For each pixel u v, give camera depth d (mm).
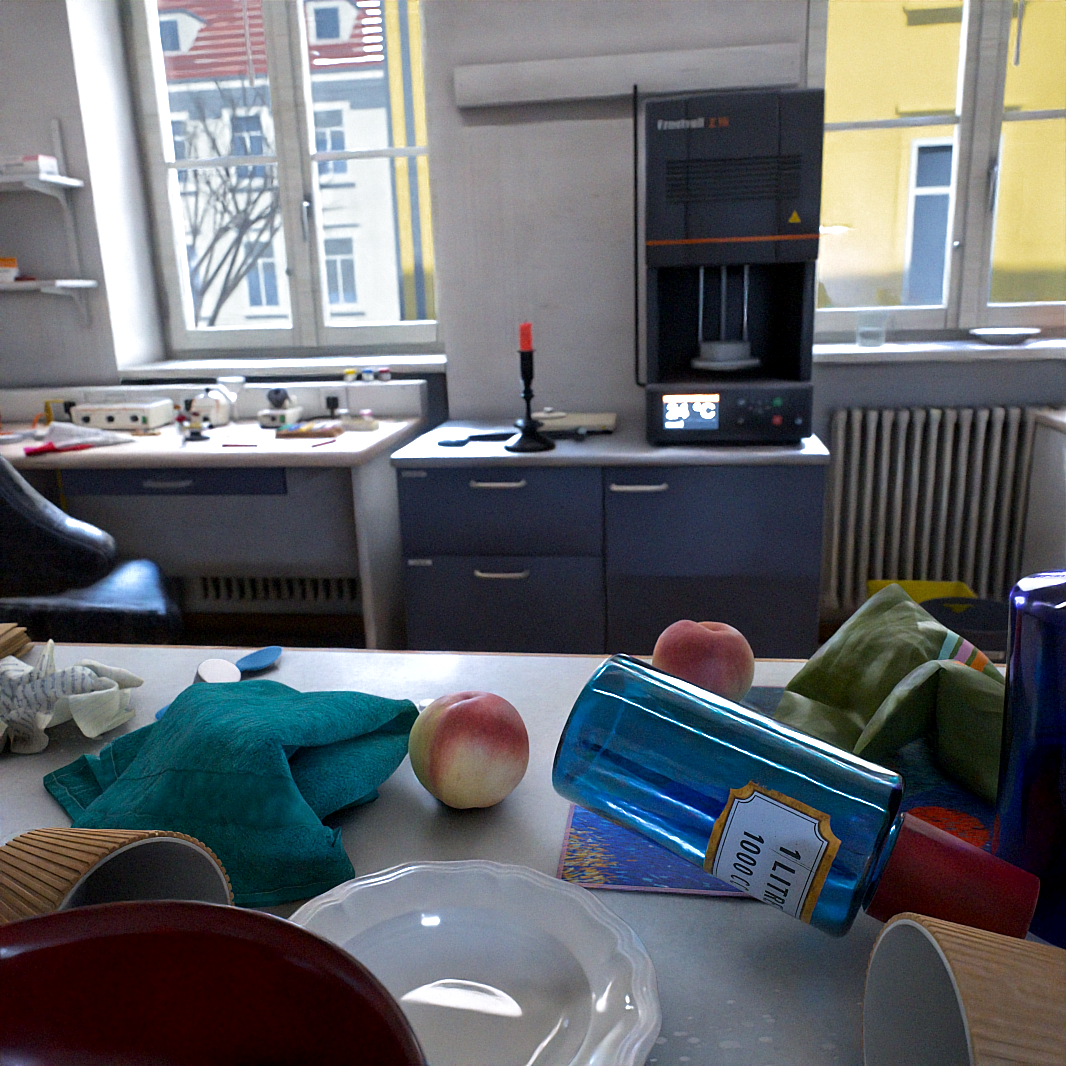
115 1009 325
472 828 630
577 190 2803
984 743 622
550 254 2861
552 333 2919
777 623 2387
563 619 2466
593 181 2790
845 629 792
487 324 2941
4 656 927
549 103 2753
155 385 3363
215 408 2867
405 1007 460
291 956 309
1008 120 2867
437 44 2756
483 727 624
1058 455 2597
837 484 2967
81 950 323
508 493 2401
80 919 324
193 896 491
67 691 791
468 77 2718
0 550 1758
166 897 501
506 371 2970
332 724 633
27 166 2856
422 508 2445
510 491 2399
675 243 2252
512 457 2350
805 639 2387
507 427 2804
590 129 2755
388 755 667
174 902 327
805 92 2131
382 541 2610
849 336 3100
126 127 3195
